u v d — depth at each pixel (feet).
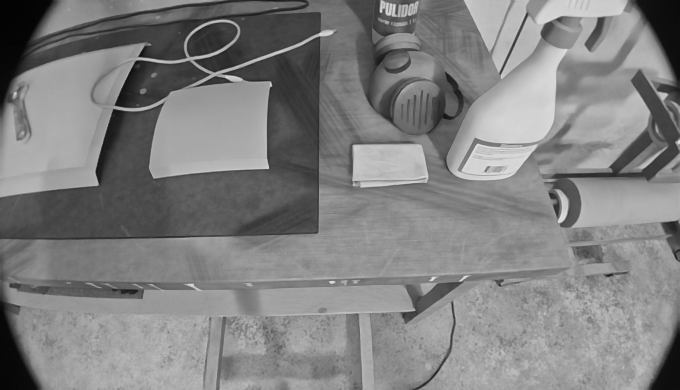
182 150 1.392
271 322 3.862
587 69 2.834
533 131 1.113
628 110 3.321
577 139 3.838
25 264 1.233
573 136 3.784
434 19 2.034
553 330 3.752
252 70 1.763
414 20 1.710
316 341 3.755
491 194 1.387
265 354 3.685
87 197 1.376
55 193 1.389
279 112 1.603
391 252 1.263
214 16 2.049
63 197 1.378
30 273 1.214
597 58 2.705
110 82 1.624
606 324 3.749
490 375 3.536
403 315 3.890
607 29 0.788
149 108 1.616
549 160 4.264
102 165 1.462
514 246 1.269
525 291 4.001
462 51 1.867
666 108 1.690
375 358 3.659
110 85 1.611
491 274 1.235
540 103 1.017
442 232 1.303
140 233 1.288
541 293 3.982
